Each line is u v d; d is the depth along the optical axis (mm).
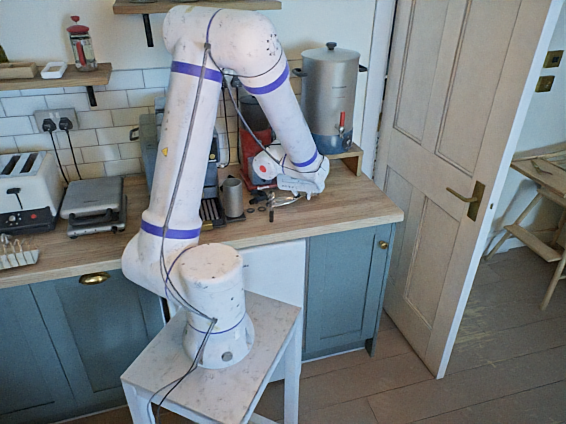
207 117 1046
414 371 2092
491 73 1437
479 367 2115
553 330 2323
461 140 1625
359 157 1876
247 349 1127
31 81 1419
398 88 1950
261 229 1562
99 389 1757
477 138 1544
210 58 994
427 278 1993
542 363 2139
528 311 2441
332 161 2066
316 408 1923
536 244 2449
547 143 2539
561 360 2156
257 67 969
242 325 1110
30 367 1601
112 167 1878
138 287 1542
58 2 1529
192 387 1052
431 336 2019
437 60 1673
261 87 1025
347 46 1900
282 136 1232
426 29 1717
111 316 1585
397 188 2114
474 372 2090
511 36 1333
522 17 1279
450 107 1654
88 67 1526
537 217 2859
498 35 1386
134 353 1710
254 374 1083
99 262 1399
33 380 1637
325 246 1691
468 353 2187
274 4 1539
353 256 1773
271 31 941
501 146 1429
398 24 1870
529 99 1339
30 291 1429
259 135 1739
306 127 1257
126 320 1614
